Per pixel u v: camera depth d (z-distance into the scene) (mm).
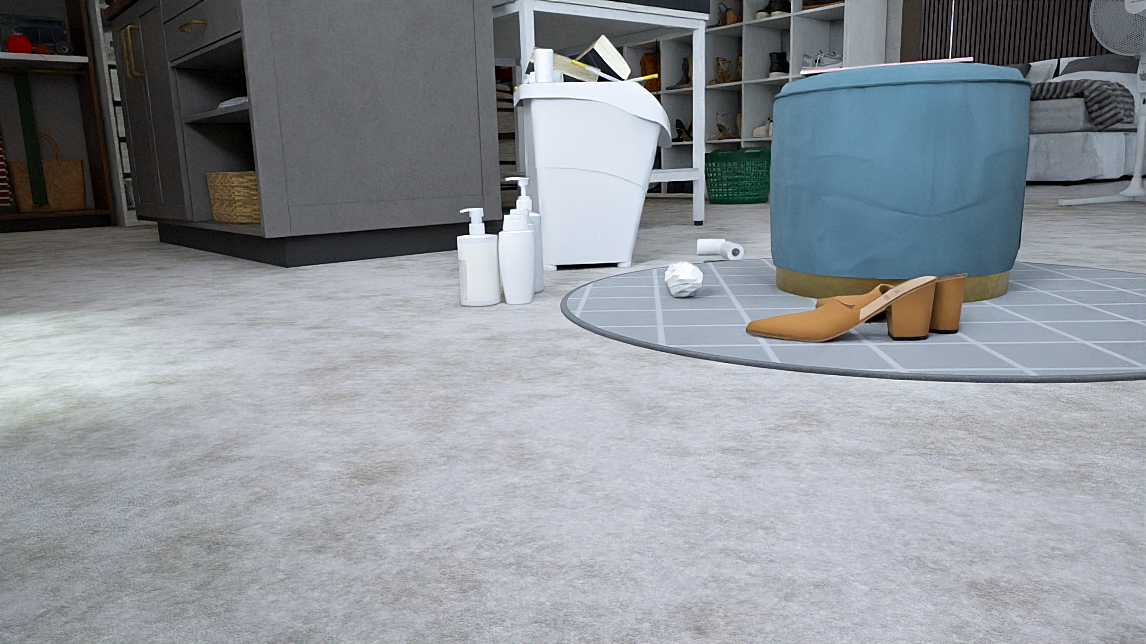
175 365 1118
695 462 698
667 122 1941
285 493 658
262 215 2136
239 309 1568
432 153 2433
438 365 1071
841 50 4935
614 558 533
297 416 866
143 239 3442
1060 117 5756
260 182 2115
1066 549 526
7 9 4359
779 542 548
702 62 3141
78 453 770
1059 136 5760
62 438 816
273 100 2109
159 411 900
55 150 4583
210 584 515
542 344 1178
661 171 3083
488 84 2522
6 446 797
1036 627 441
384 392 949
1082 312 1259
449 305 1539
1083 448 702
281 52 2110
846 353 1044
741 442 744
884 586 488
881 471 665
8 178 4266
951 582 490
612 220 1975
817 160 1392
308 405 905
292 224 2184
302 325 1383
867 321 1241
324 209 2236
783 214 1493
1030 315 1248
